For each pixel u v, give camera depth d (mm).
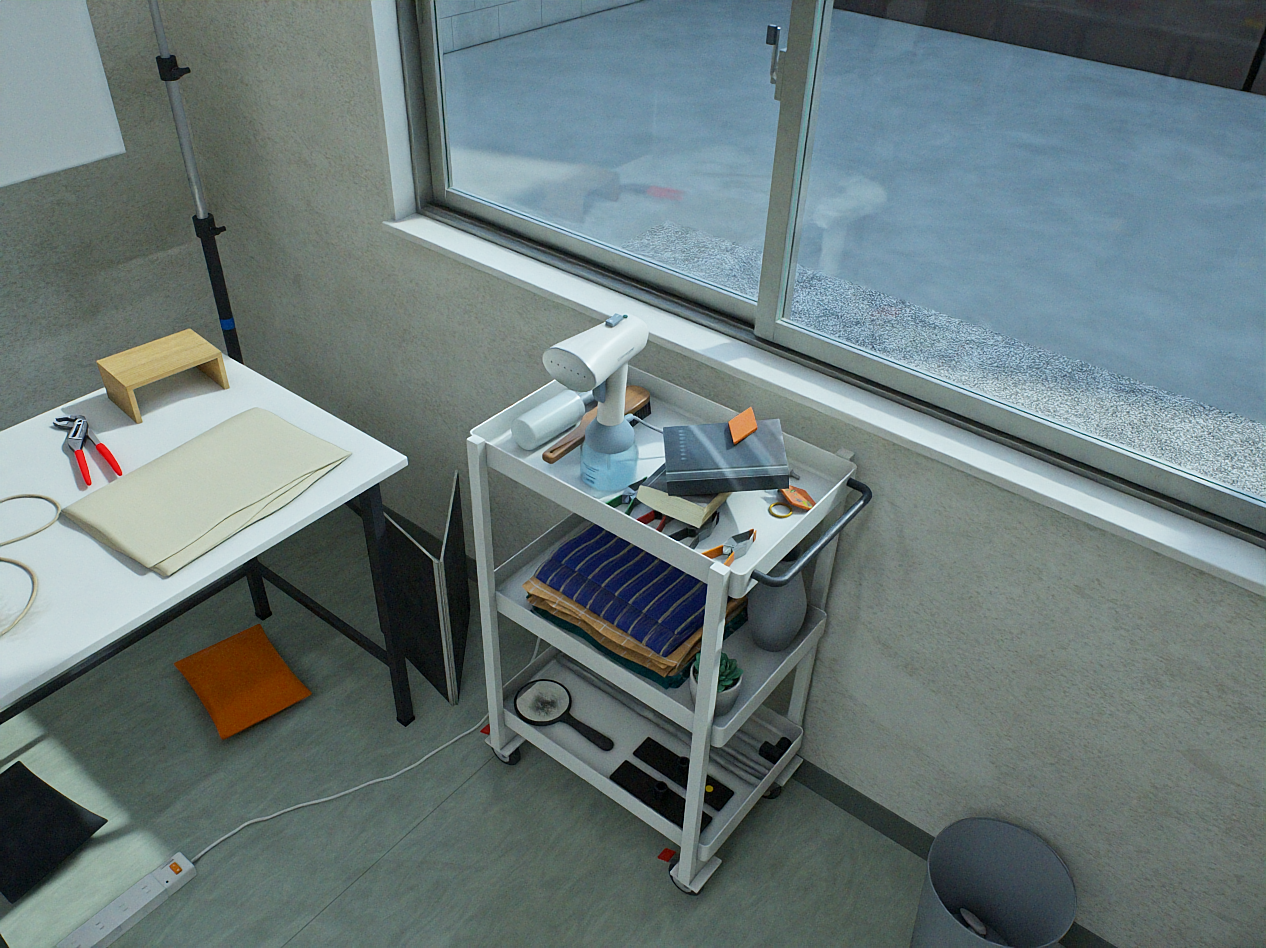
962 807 1874
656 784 1871
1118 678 1538
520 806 2068
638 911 1899
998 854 1805
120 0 2185
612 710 2054
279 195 2325
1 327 2257
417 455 2476
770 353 1714
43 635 1451
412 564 2110
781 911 1908
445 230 2056
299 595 2267
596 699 2075
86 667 2090
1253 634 1374
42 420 1865
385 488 2647
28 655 1421
